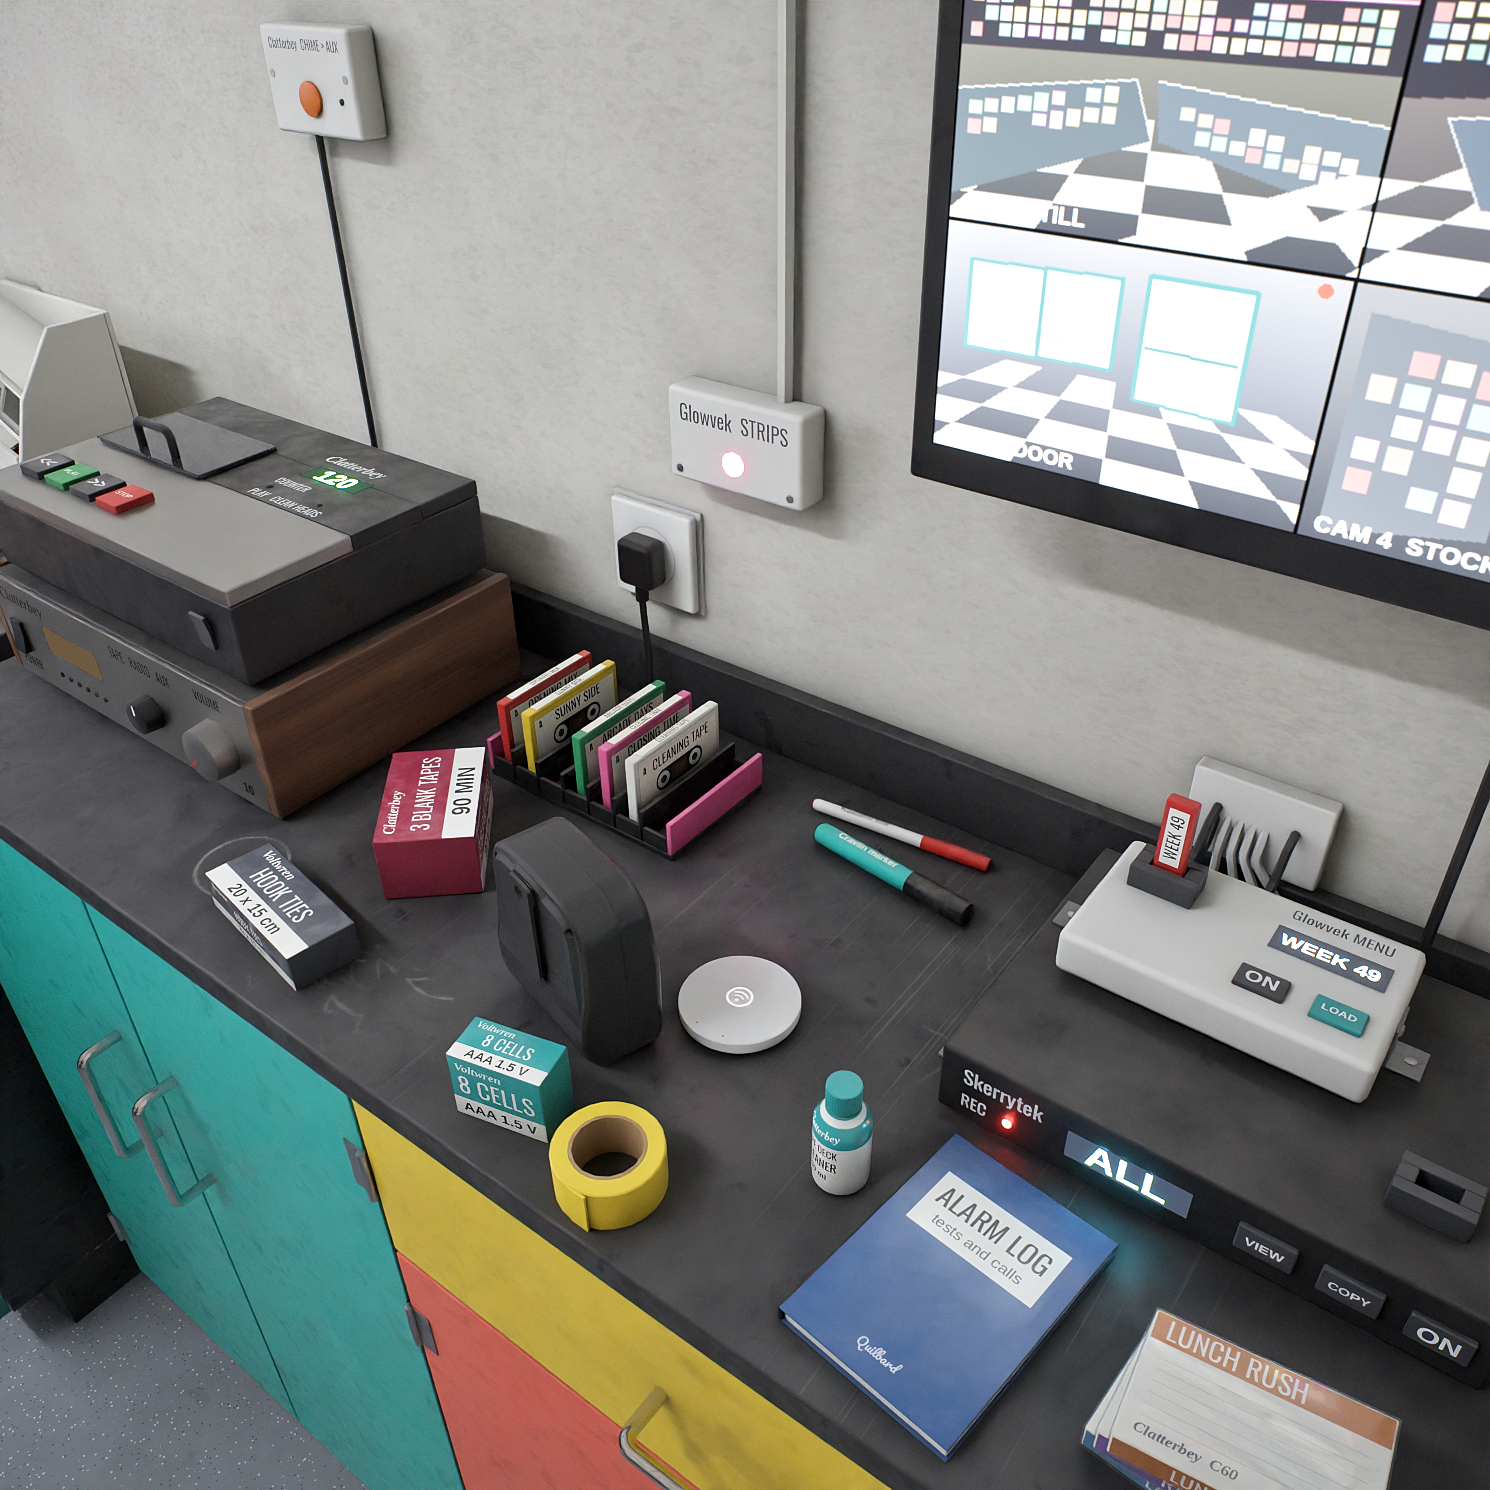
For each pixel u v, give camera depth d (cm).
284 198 113.6
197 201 121.7
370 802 100.9
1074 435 69.1
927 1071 77.9
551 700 99.7
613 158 89.7
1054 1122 69.6
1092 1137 68.3
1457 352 56.1
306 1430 149.7
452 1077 74.0
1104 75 59.6
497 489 114.5
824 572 95.8
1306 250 57.9
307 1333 119.3
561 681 103.9
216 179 118.3
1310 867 80.7
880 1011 82.0
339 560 96.8
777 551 97.7
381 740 103.8
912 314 81.2
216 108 113.5
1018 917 89.1
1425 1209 61.7
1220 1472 53.2
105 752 107.0
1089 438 68.7
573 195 93.4
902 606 92.8
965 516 85.9
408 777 94.6
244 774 98.3
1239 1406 55.5
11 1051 140.5
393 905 90.9
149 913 90.4
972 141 64.9
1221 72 56.5
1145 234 61.9
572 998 74.6
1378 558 62.4
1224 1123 67.5
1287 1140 66.5
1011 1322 63.2
